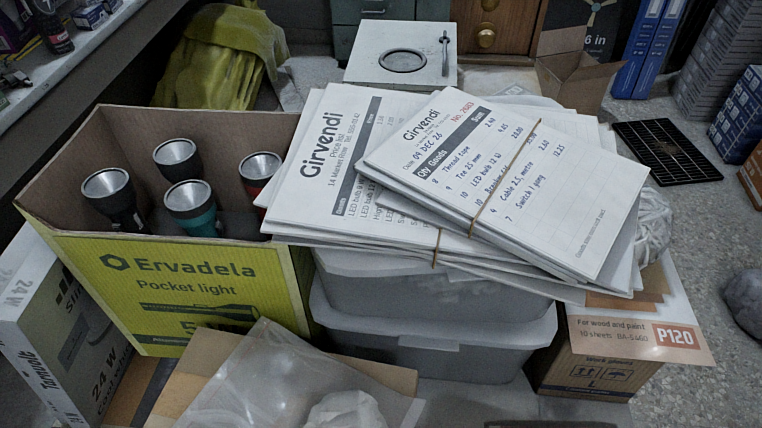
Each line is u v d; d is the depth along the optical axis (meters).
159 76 2.375
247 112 0.555
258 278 0.517
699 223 1.920
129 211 0.534
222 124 0.570
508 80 1.284
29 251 0.524
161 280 0.537
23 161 1.180
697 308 1.645
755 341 1.555
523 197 0.385
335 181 0.423
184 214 0.486
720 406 1.410
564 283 0.368
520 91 1.086
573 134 0.474
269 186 0.441
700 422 1.379
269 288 0.530
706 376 1.475
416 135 0.435
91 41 1.362
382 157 0.414
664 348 0.507
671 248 1.832
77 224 0.540
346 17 2.562
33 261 0.509
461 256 0.380
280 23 2.969
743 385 1.454
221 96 2.223
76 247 0.502
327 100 0.505
